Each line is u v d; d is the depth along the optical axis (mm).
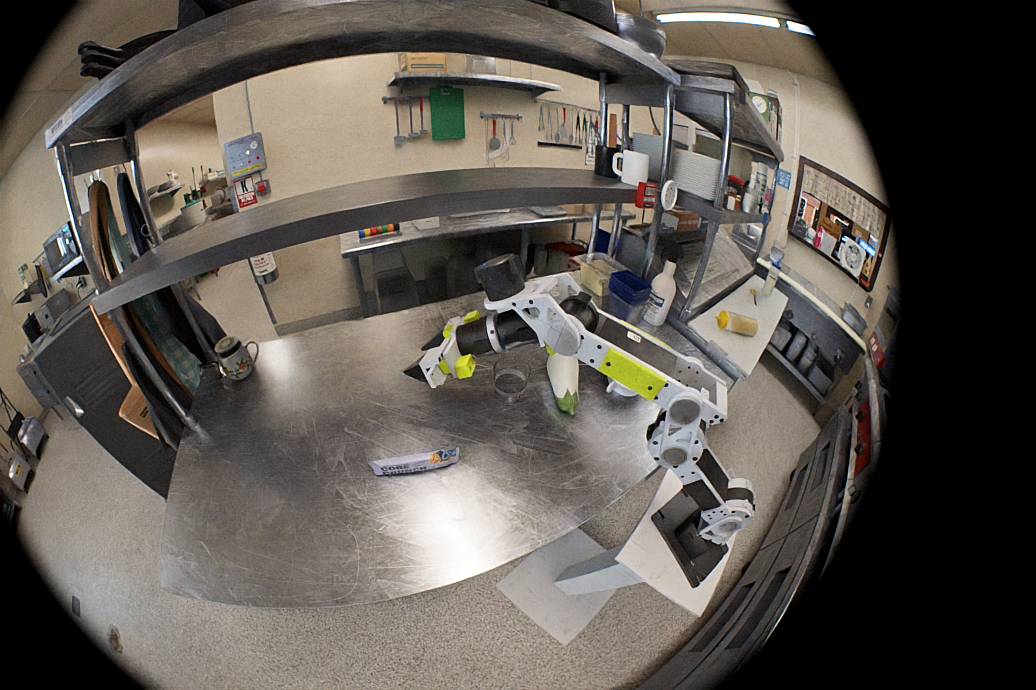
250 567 295
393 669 483
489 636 602
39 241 784
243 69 414
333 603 268
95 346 537
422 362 401
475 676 443
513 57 577
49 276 994
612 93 625
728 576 389
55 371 369
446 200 452
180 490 390
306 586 287
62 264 850
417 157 1944
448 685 414
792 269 1141
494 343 409
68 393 419
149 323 514
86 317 492
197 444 502
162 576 208
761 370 1333
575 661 409
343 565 329
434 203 449
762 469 735
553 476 442
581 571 602
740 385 1310
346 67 1425
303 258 2084
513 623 637
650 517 350
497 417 572
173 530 305
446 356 395
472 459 497
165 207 2872
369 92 1578
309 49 438
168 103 370
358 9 299
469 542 362
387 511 417
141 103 290
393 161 1911
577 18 298
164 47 157
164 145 2627
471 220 1666
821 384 675
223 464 470
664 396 250
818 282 837
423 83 1626
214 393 648
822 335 685
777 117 387
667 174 575
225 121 1336
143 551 633
